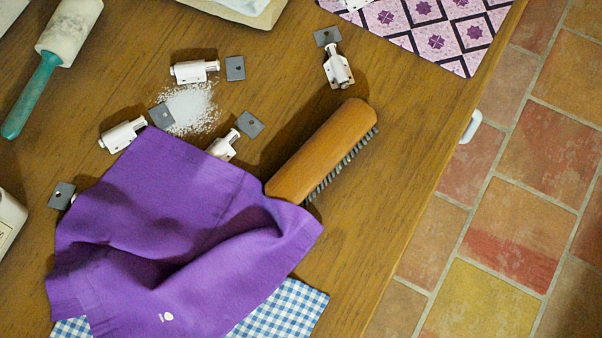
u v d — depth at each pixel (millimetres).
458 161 1822
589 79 1907
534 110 1874
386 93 894
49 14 947
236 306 787
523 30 1968
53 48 870
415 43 918
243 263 804
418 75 903
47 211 841
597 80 1905
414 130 874
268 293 796
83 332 785
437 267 1717
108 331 783
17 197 848
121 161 862
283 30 932
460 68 903
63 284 784
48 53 878
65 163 864
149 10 947
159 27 937
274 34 930
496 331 1656
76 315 789
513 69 1922
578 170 1807
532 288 1694
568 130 1850
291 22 936
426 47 916
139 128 881
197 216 833
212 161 842
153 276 792
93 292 785
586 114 1867
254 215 833
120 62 917
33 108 894
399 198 840
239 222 829
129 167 858
